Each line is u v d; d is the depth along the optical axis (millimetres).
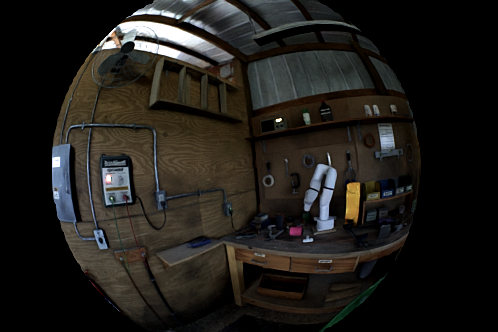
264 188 1732
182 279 956
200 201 1221
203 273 1126
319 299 817
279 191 1625
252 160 1845
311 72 1492
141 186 861
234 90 1588
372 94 1009
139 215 829
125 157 721
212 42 1423
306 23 620
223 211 1407
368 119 904
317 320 604
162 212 956
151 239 853
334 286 883
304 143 1466
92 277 313
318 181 1081
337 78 1299
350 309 157
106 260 533
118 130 747
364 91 1077
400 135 733
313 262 789
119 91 721
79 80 355
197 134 1257
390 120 779
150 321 507
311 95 1507
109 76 622
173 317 727
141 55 551
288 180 1562
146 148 909
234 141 1620
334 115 1248
